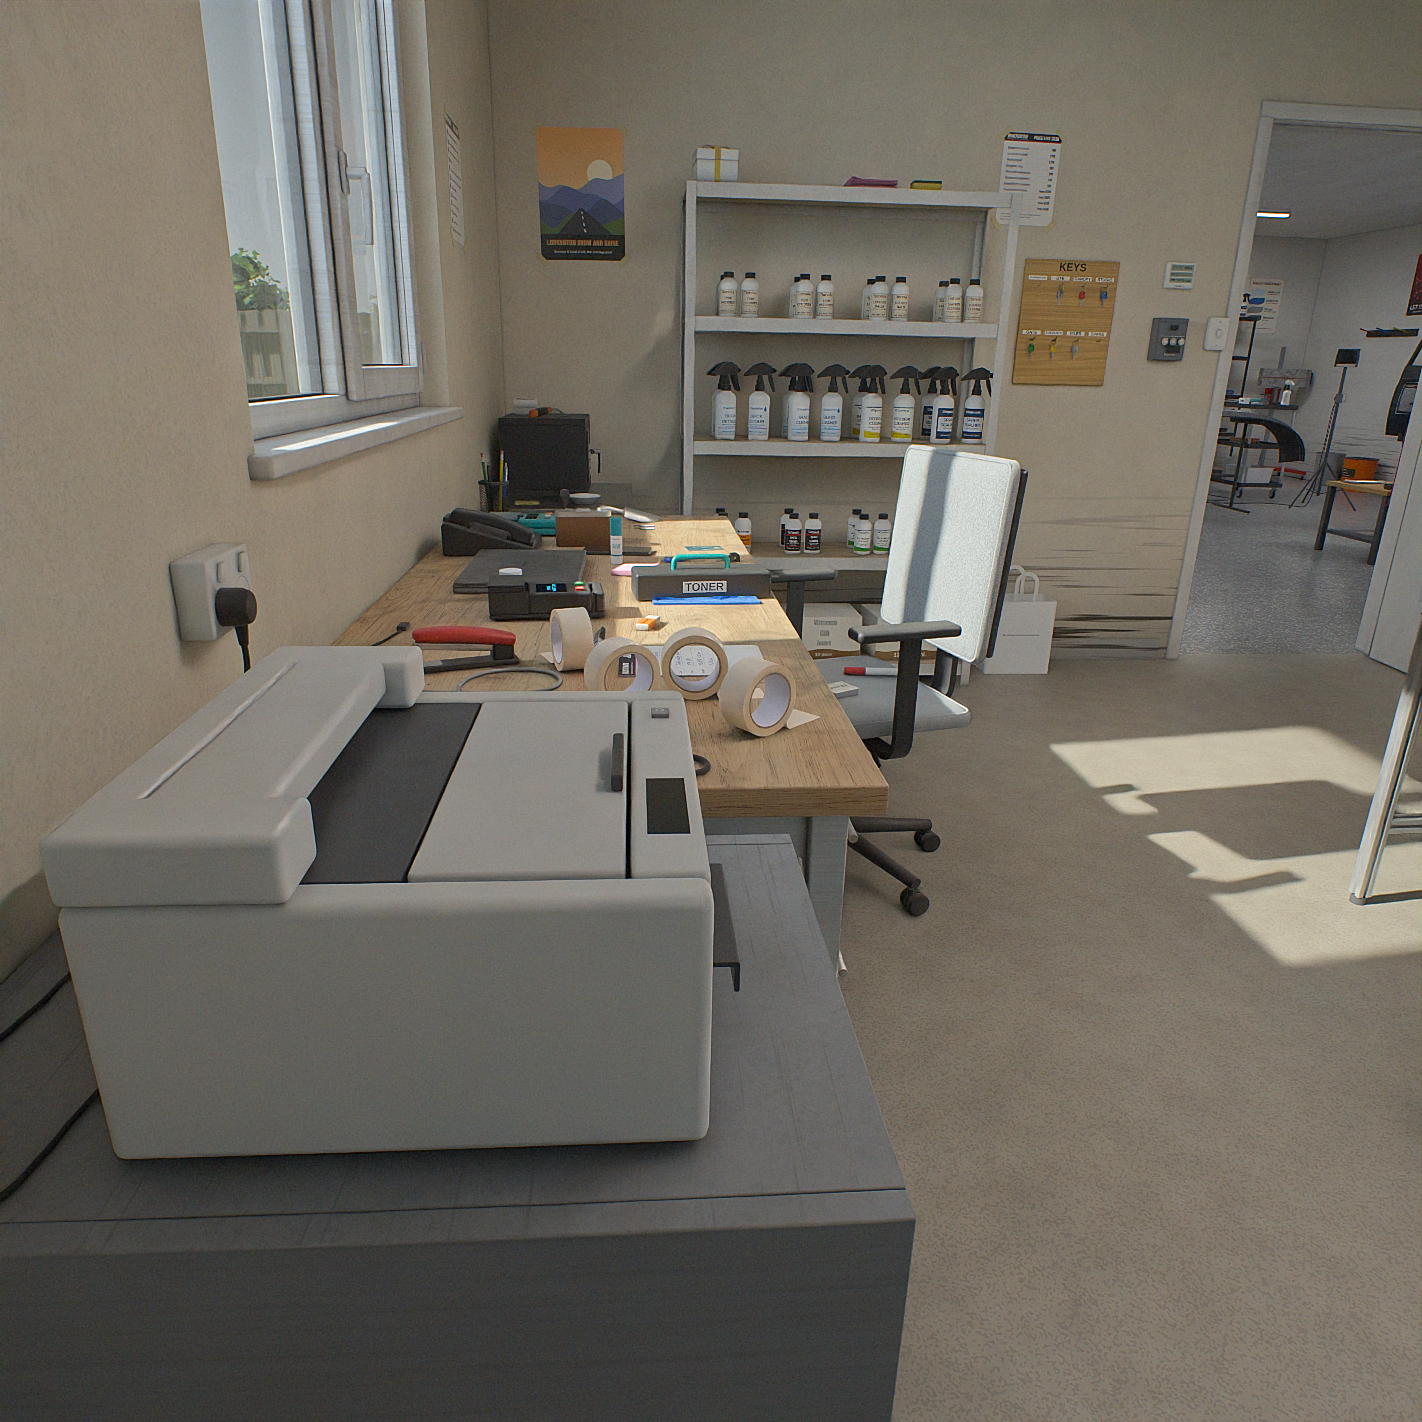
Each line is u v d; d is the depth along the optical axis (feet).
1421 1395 3.806
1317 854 8.188
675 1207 1.767
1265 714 11.562
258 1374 1.766
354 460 5.512
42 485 2.585
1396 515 13.579
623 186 11.241
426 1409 1.826
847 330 10.839
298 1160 1.851
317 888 1.714
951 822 8.649
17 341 2.476
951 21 10.916
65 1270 1.653
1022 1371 3.894
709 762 3.441
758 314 11.817
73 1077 2.047
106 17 2.888
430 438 7.581
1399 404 32.364
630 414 12.100
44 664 2.591
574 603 5.342
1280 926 7.104
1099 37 11.072
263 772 1.859
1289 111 11.430
